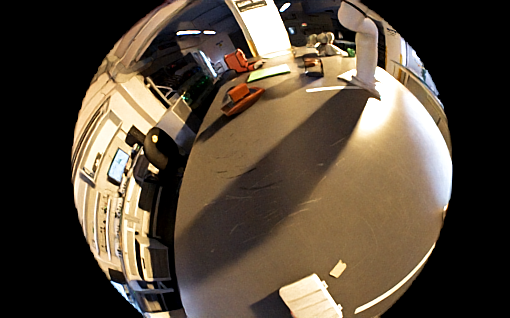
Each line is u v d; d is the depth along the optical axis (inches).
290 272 5.20
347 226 5.42
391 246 3.01
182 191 11.67
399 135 5.81
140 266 17.68
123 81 23.41
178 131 56.65
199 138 15.56
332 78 13.04
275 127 11.25
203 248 7.66
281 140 10.23
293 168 8.62
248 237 7.23
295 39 113.45
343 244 4.97
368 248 4.01
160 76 61.15
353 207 5.79
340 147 8.00
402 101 6.55
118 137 36.35
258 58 35.32
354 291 2.60
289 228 6.73
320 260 5.01
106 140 25.26
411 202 3.32
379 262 2.94
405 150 5.05
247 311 3.88
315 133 9.39
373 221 4.71
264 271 5.68
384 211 4.57
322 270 4.60
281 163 9.16
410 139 4.91
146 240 34.50
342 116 9.24
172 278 32.48
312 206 6.90
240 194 9.06
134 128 42.55
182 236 8.82
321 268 4.70
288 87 14.57
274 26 26.60
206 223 8.75
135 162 37.55
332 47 16.87
